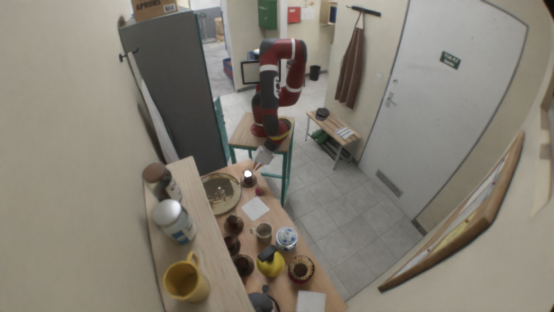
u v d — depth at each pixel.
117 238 0.364
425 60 1.283
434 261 0.419
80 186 0.296
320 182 2.388
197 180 0.682
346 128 2.319
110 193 0.410
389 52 1.548
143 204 0.615
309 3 3.261
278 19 2.845
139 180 0.663
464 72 1.035
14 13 0.121
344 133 2.255
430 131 1.472
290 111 3.434
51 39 0.254
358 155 2.437
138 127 0.892
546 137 0.252
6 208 0.118
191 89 1.328
